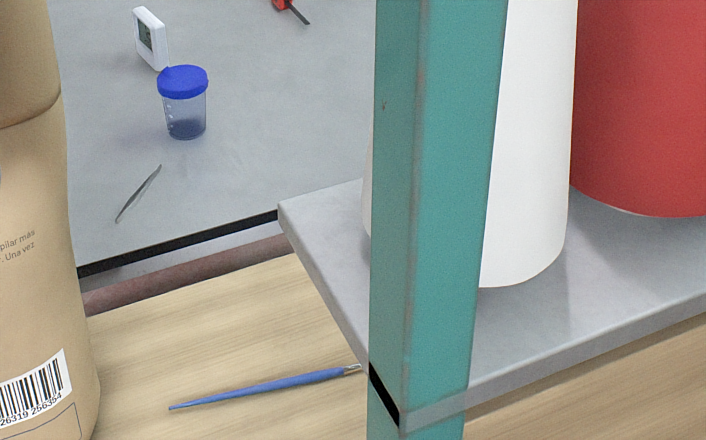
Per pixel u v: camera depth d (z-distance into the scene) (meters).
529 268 0.345
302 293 0.875
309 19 1.544
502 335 0.340
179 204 1.091
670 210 0.375
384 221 0.290
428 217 0.270
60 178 0.607
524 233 0.336
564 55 0.315
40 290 0.613
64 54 1.455
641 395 0.383
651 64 0.353
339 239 0.393
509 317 0.348
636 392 0.380
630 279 0.365
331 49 1.442
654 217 0.400
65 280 0.640
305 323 0.839
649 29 0.348
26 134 0.567
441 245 0.278
